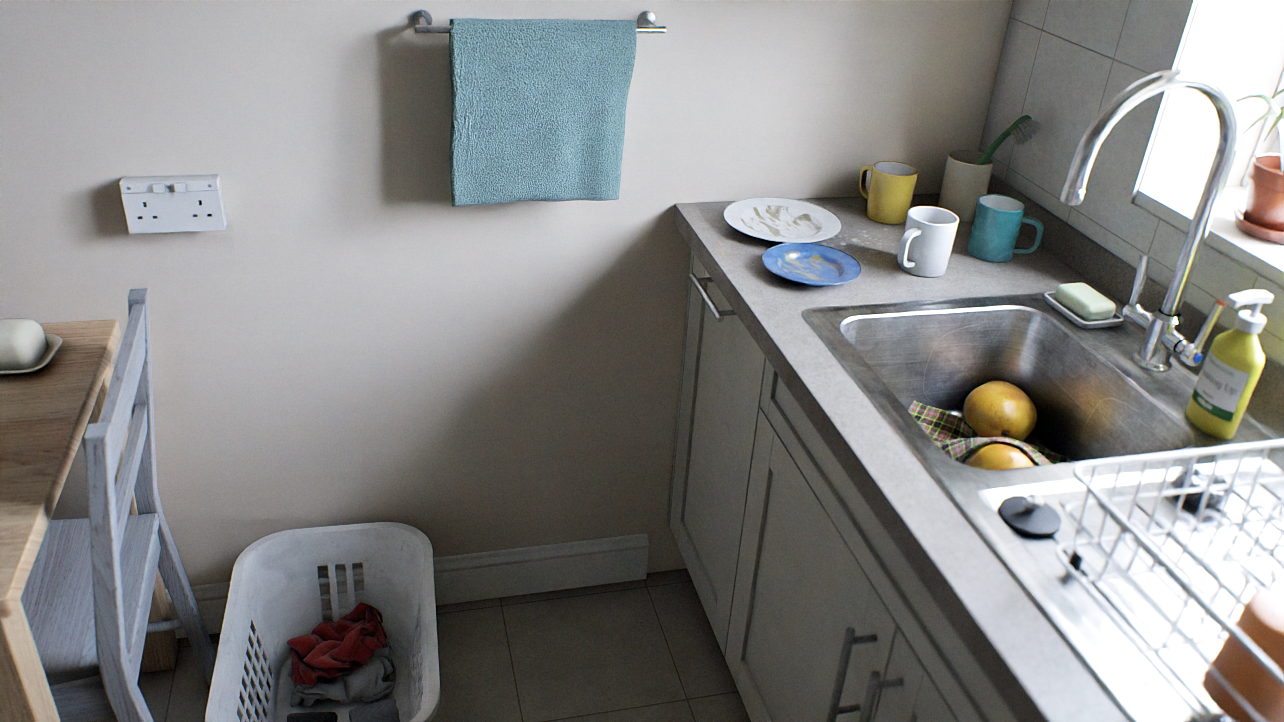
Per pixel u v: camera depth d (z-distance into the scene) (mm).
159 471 1934
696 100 1820
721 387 1871
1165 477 1059
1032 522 1125
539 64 1627
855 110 1904
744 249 1741
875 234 1831
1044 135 1806
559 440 2120
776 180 1938
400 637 2128
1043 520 1129
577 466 2165
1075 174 1261
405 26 1640
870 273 1685
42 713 1307
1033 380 1618
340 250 1801
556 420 2093
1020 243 1833
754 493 1715
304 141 1692
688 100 1816
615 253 1934
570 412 2091
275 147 1686
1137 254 1605
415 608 2058
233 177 1694
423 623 1884
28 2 1498
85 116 1593
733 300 1624
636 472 2211
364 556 2074
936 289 1646
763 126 1876
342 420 1973
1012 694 945
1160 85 1220
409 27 1642
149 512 1770
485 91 1629
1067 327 1549
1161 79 1219
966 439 1495
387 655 2048
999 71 1921
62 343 1659
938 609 1162
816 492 1459
